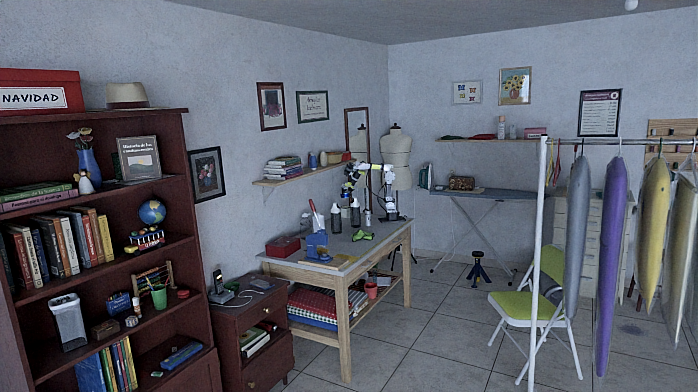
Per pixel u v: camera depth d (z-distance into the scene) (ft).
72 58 5.721
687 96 10.680
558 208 11.509
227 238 8.446
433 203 14.801
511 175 13.253
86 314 6.060
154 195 6.849
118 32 6.242
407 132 14.692
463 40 13.069
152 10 6.691
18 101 4.426
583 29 11.453
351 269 8.313
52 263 5.140
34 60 5.340
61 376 5.829
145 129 6.577
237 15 8.248
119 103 5.455
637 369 8.780
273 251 8.991
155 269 6.693
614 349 9.473
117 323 5.704
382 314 11.516
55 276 5.179
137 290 6.450
